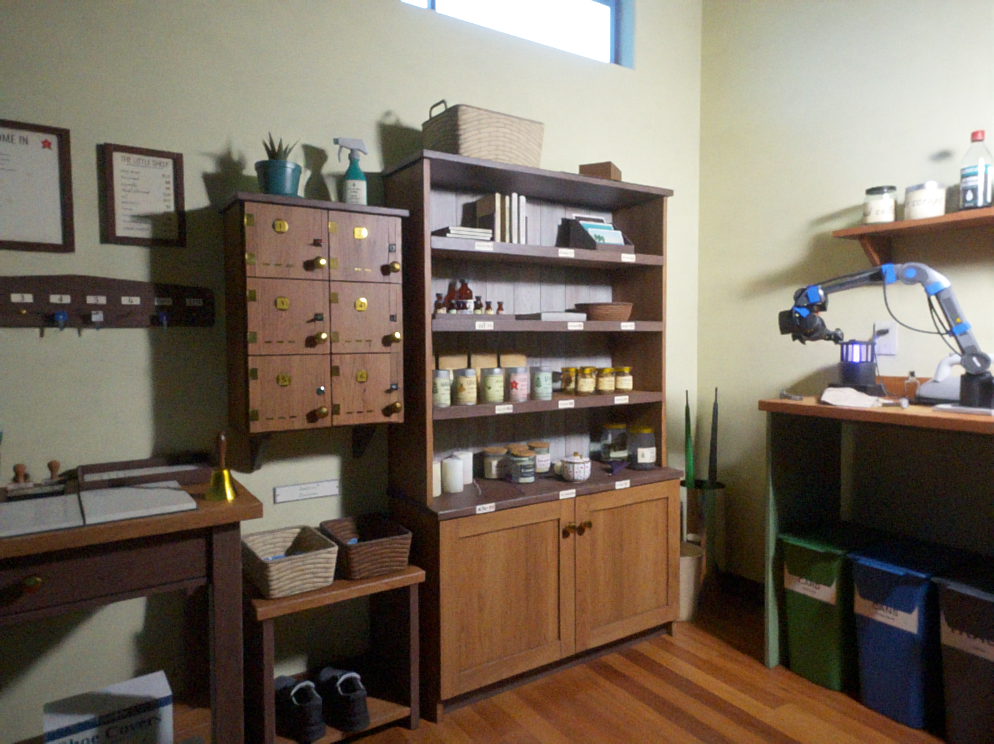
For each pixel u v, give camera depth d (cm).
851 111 233.8
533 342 242.1
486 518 192.8
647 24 269.6
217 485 142.9
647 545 231.0
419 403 192.2
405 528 189.8
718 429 285.0
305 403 174.8
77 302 164.5
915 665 184.7
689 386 291.5
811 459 228.2
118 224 169.5
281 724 178.1
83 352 167.1
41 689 165.3
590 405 222.3
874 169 227.7
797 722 189.1
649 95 271.7
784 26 254.4
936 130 211.7
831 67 239.5
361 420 183.5
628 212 253.4
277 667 196.5
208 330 182.7
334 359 178.7
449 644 187.4
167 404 177.8
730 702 199.0
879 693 193.3
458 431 226.0
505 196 220.1
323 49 197.5
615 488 219.3
